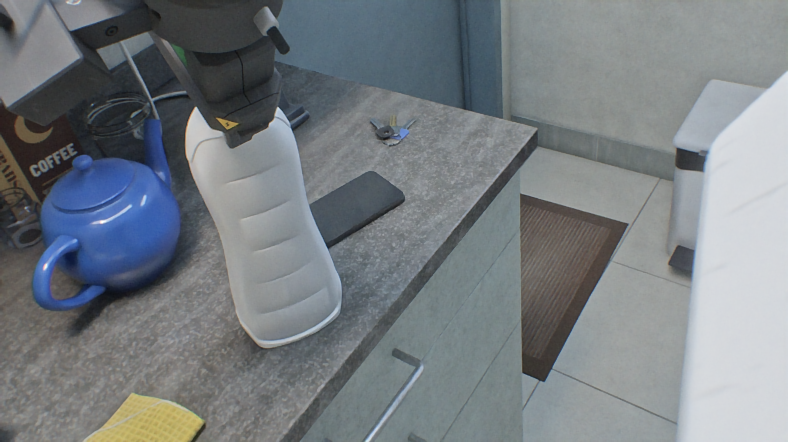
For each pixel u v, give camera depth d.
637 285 1.863
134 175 0.743
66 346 0.731
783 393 0.075
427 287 0.824
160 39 0.469
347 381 0.686
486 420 1.154
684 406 0.088
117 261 0.721
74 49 0.352
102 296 0.780
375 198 0.834
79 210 0.707
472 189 0.838
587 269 1.915
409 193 0.847
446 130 0.937
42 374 0.707
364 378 0.757
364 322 0.703
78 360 0.714
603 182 2.189
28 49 0.355
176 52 0.460
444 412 0.986
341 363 0.669
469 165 0.874
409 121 0.961
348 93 1.040
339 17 1.649
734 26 1.787
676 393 1.612
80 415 0.663
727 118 1.699
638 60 1.988
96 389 0.684
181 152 0.977
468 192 0.835
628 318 1.786
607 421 1.581
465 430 1.081
